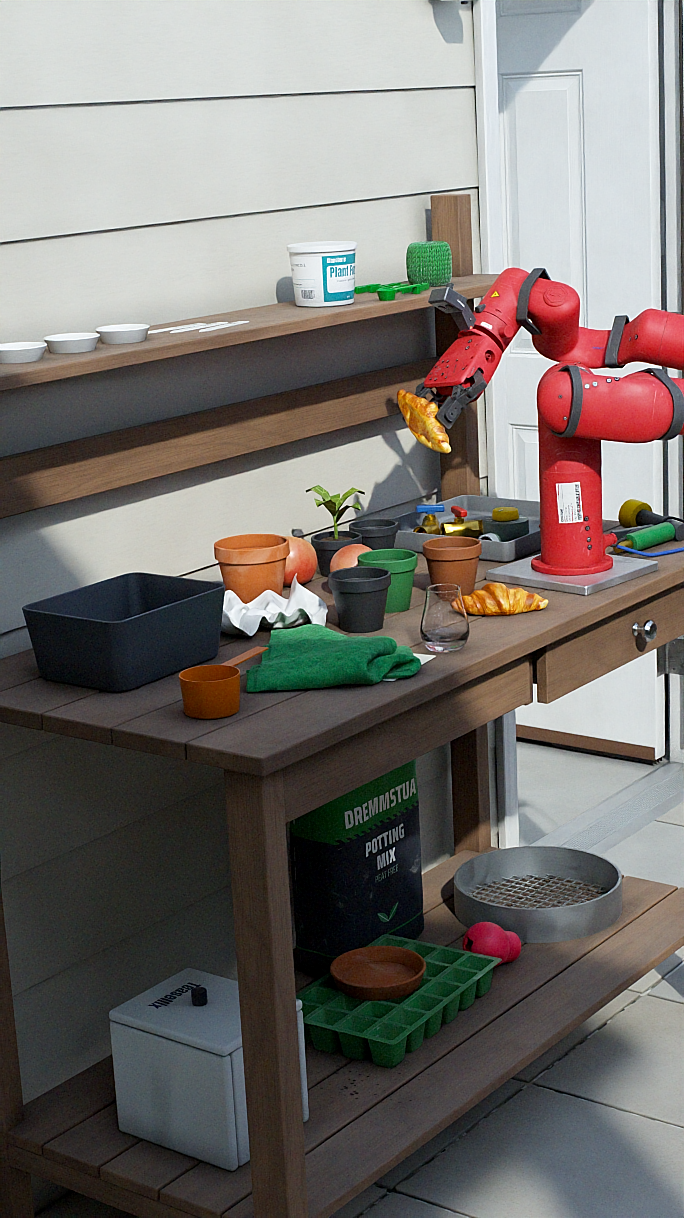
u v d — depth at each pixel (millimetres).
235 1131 2629
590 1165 3016
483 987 3111
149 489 2988
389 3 3328
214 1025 2652
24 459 2712
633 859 4204
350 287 3063
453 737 2658
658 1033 3427
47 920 2913
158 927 3121
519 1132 3123
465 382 3053
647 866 4163
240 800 2347
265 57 3084
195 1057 2624
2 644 2781
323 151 3228
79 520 2874
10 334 2721
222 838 3220
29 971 2891
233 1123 2622
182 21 2927
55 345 2632
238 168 3064
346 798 3130
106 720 2453
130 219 2882
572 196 4542
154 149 2910
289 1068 2427
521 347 4722
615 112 4424
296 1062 2437
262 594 2905
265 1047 2418
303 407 3193
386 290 3094
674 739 4767
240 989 2421
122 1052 2711
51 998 2941
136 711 2483
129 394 2928
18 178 2701
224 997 2734
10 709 2527
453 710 2651
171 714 2464
